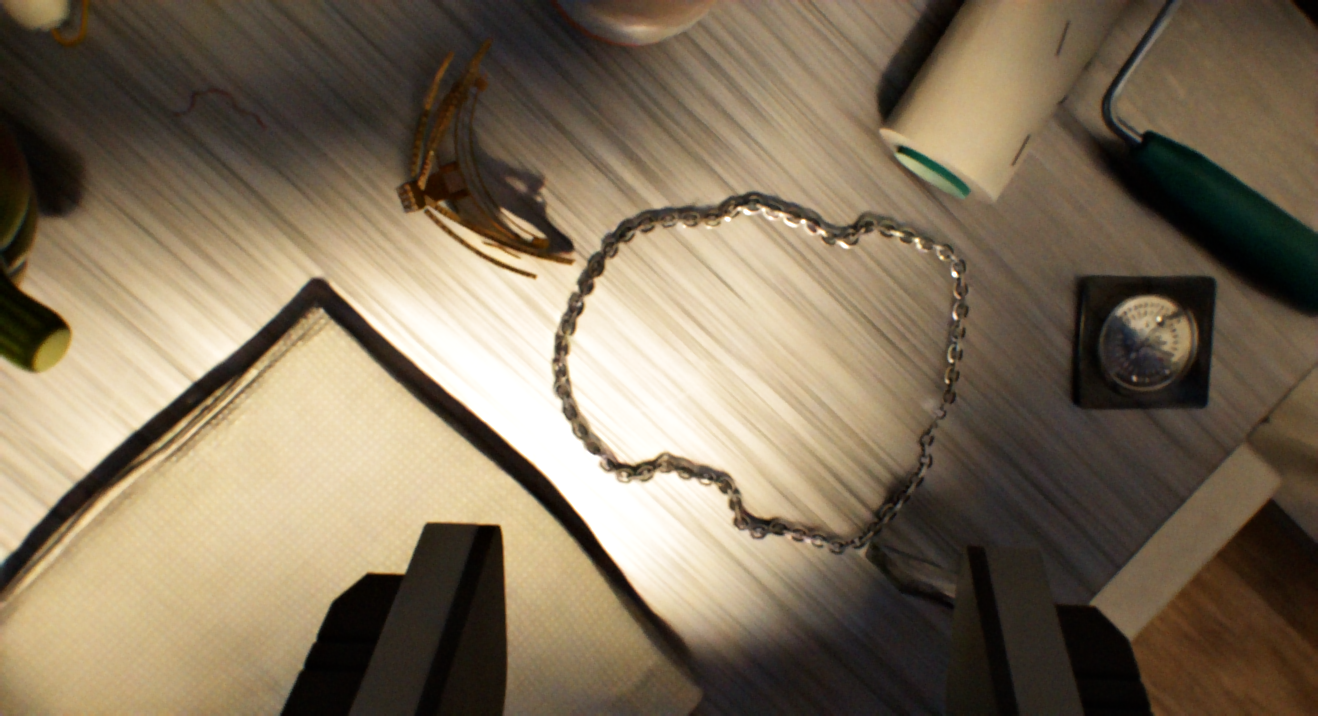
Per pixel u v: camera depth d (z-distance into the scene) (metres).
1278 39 0.615
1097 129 0.610
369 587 0.149
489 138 0.577
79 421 0.570
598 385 0.596
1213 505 1.190
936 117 0.556
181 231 0.566
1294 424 1.230
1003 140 0.557
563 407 0.591
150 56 0.556
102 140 0.557
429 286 0.581
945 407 0.611
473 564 0.145
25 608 0.558
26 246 0.523
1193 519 1.189
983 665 0.136
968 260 0.610
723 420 0.605
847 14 0.589
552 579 0.583
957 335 0.609
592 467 0.600
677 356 0.598
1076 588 0.636
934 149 0.555
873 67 0.594
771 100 0.590
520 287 0.586
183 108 0.560
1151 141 0.587
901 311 0.609
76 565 0.559
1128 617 1.193
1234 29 0.612
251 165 0.566
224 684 0.572
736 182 0.592
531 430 0.594
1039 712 0.128
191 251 0.567
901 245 0.605
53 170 0.556
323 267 0.574
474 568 0.145
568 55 0.576
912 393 0.614
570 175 0.583
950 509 0.623
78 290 0.563
